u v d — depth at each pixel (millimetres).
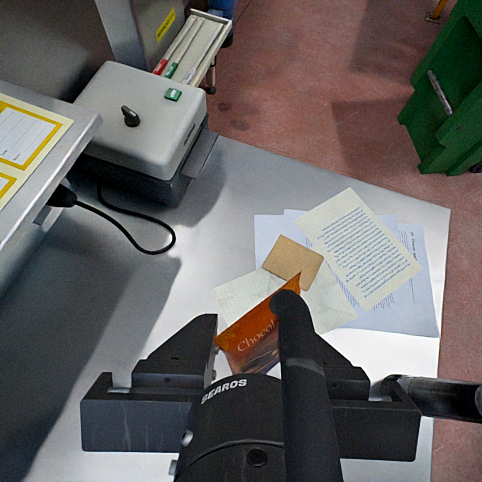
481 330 1421
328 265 585
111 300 538
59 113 349
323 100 1917
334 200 643
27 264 553
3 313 519
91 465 447
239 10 2202
